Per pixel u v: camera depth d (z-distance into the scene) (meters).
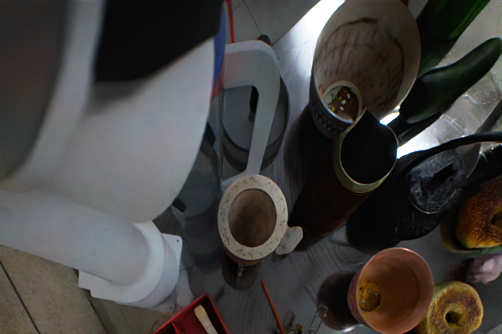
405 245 0.298
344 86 0.284
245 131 0.296
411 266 0.259
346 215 0.258
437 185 0.231
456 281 0.273
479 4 0.245
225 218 0.219
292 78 0.296
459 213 0.284
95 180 0.051
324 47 0.253
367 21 0.244
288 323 0.318
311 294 0.313
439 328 0.276
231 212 0.243
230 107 0.297
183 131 0.058
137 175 0.057
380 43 0.252
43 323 0.246
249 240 0.295
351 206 0.238
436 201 0.234
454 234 0.292
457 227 0.285
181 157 0.063
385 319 0.286
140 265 0.232
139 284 0.254
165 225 0.324
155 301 0.299
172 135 0.055
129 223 0.204
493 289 0.292
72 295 0.322
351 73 0.276
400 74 0.246
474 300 0.273
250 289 0.320
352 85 0.281
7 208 0.097
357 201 0.230
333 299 0.311
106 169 0.050
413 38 0.230
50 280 0.293
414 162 0.213
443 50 0.279
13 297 0.226
